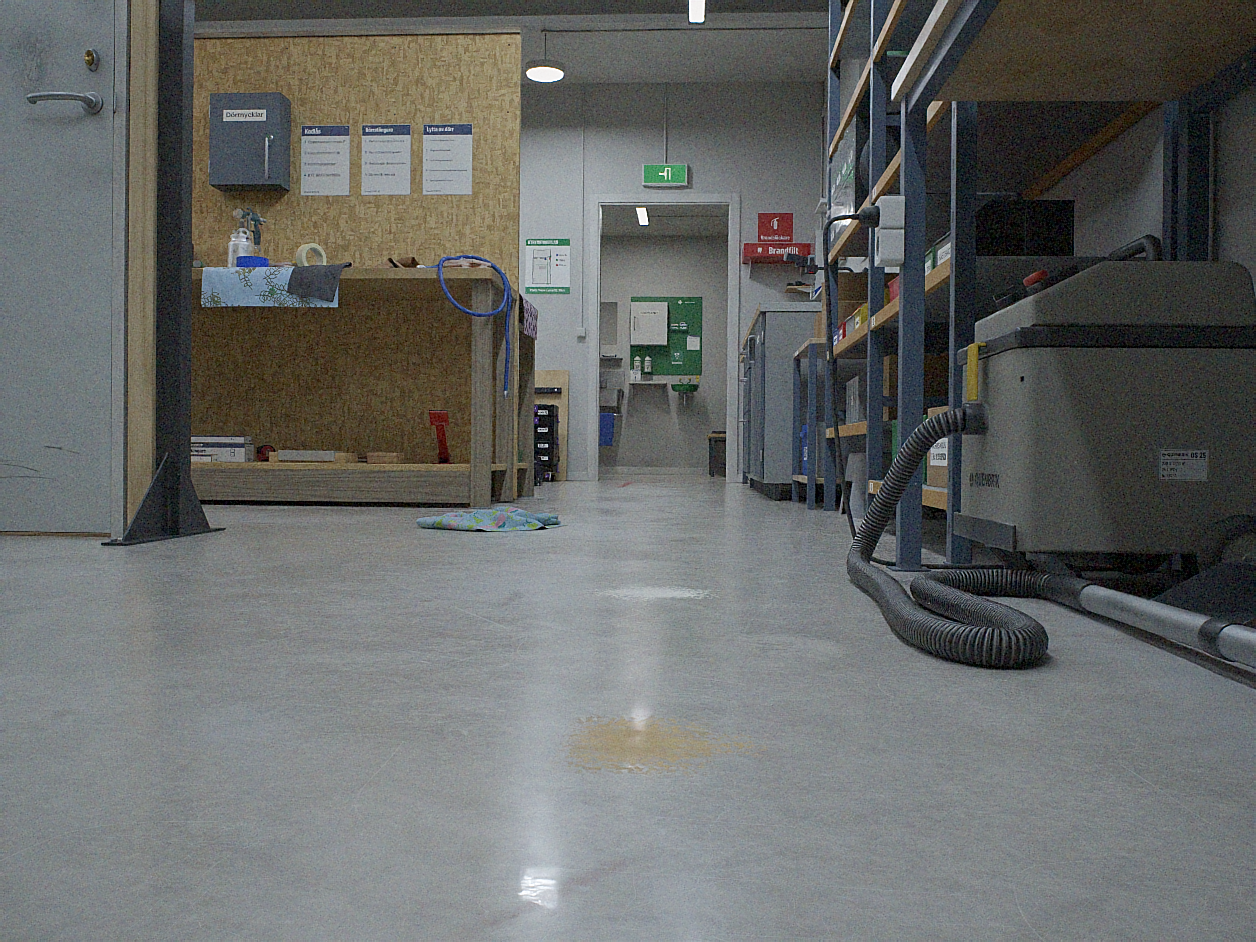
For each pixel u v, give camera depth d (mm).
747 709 905
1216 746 798
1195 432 1598
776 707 913
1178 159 2013
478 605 1504
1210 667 1102
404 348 4629
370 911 499
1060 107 2341
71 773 704
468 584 1742
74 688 954
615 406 11345
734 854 576
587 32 7279
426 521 3006
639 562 2122
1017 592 1639
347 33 4612
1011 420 1643
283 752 761
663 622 1369
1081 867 560
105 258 2589
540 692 962
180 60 2586
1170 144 2089
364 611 1436
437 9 6529
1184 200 1987
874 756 766
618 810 645
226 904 504
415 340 4626
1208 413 1597
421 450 4631
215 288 4058
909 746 794
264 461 4670
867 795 678
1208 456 1597
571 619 1387
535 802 659
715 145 8287
